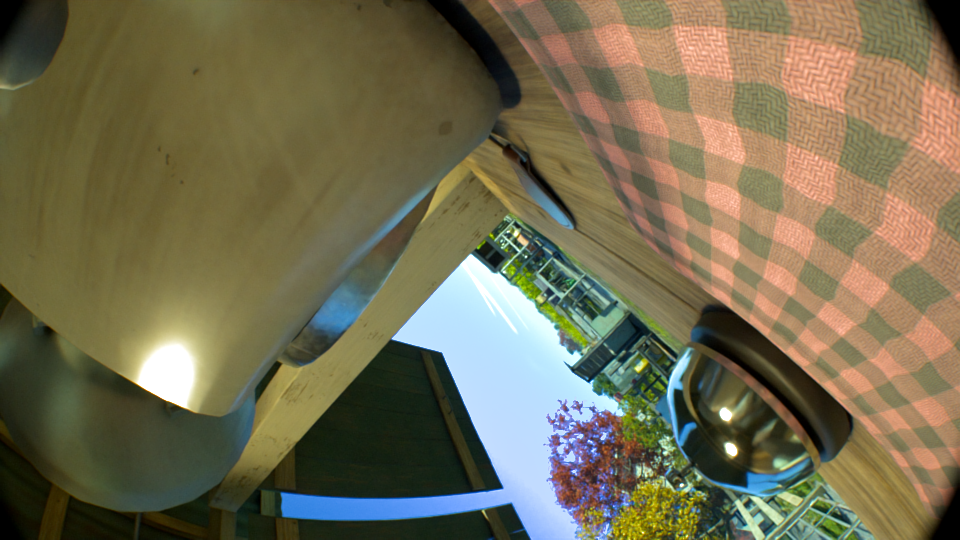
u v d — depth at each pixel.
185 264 0.068
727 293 0.064
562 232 0.243
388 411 1.339
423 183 0.091
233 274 0.076
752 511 3.337
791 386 0.053
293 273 0.084
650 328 5.417
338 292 0.111
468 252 0.425
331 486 0.840
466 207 0.389
